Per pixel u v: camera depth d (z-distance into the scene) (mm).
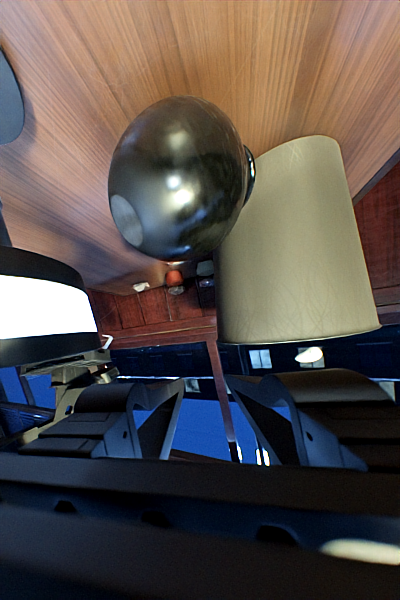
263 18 106
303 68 130
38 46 105
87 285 574
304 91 144
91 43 106
